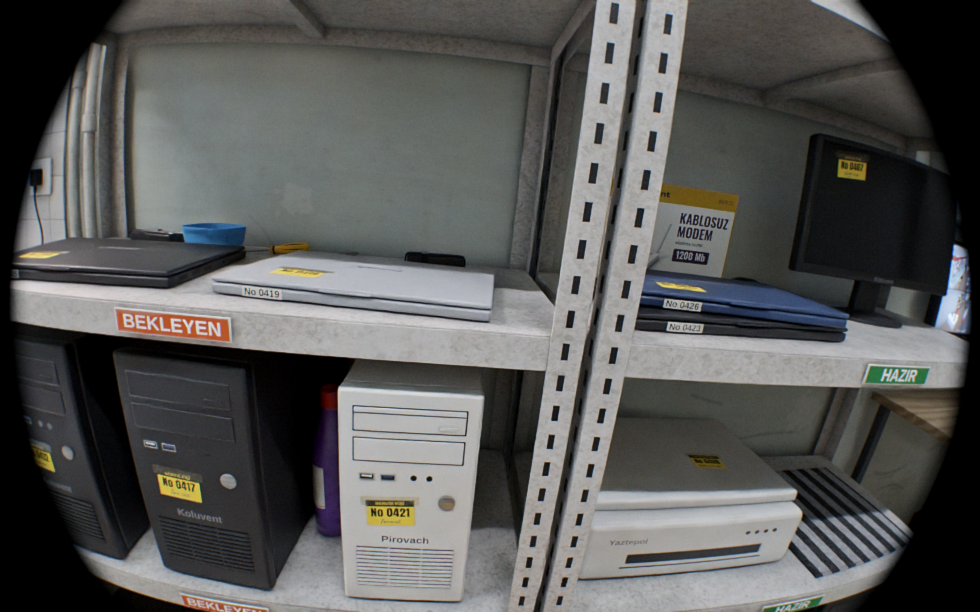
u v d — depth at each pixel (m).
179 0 0.574
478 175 0.835
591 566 0.627
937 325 0.884
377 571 0.549
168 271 0.468
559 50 0.687
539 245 0.837
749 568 0.675
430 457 0.504
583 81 0.798
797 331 0.535
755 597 0.613
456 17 0.652
